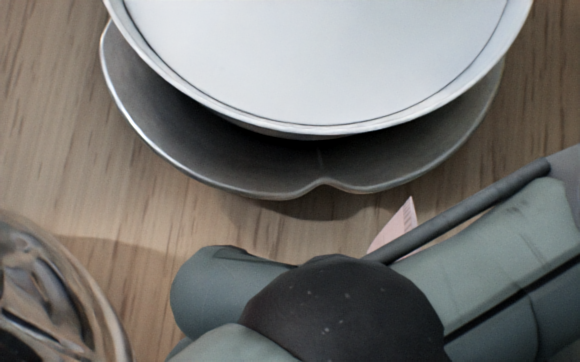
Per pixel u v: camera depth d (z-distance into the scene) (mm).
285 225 341
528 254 133
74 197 339
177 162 321
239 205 341
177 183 342
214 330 126
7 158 340
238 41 288
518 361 130
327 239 340
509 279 131
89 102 347
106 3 286
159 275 334
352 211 343
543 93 357
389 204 344
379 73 290
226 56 289
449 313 128
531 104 356
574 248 133
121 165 342
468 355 126
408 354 123
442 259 132
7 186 338
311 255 339
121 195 340
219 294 171
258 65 288
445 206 345
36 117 344
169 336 330
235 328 124
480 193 139
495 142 352
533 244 133
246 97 289
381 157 327
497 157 351
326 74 289
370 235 342
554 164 142
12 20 352
